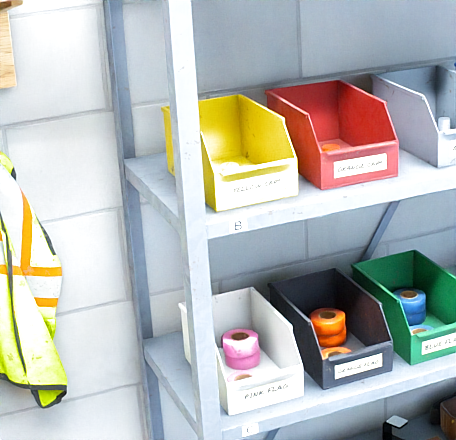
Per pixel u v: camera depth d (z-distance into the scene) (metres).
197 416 1.747
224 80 1.962
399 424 2.319
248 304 2.012
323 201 1.671
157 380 2.129
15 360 1.878
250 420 1.777
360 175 1.726
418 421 2.433
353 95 1.861
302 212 1.663
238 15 1.927
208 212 1.644
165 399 2.161
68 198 1.921
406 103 1.843
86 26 1.820
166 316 2.092
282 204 1.660
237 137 1.879
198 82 1.943
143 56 1.882
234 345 1.908
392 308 1.946
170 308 2.089
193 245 1.602
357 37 2.042
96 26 1.828
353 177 1.723
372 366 1.881
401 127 1.879
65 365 2.040
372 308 1.932
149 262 2.035
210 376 1.700
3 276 1.820
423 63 2.123
